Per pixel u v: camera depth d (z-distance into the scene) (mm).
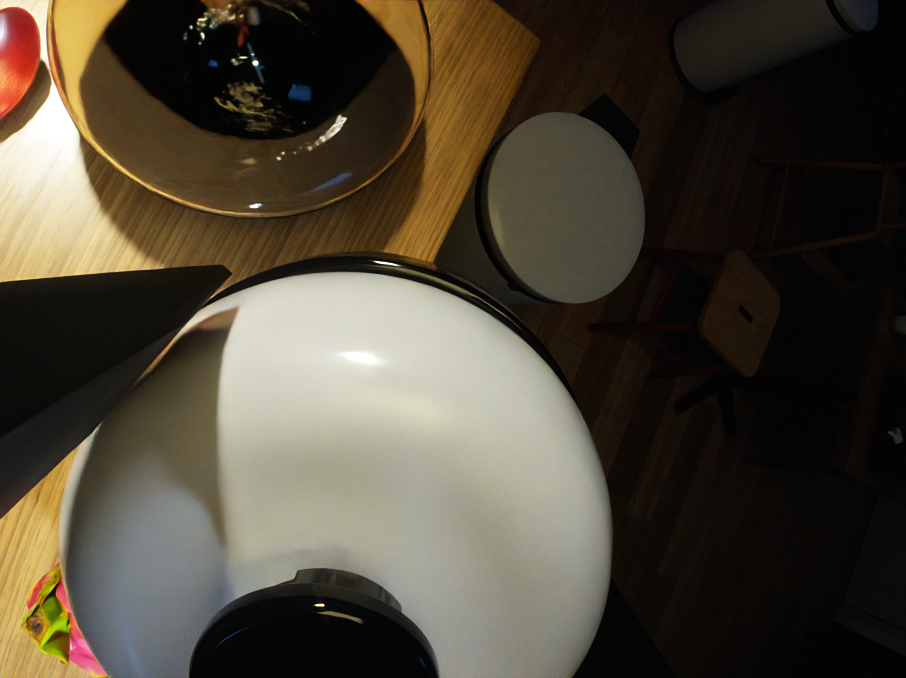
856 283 1935
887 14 2313
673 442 1958
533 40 378
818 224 2398
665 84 1858
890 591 2586
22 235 239
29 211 239
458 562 54
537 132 795
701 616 2128
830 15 1336
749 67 1692
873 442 1297
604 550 58
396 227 337
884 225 1594
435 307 59
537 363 64
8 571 239
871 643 2522
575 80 1662
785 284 2270
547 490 53
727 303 1395
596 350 1753
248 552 52
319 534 52
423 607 56
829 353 2497
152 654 51
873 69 2686
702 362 1659
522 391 55
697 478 2041
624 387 1822
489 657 57
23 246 239
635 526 1890
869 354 1288
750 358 1458
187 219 279
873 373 1275
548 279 817
